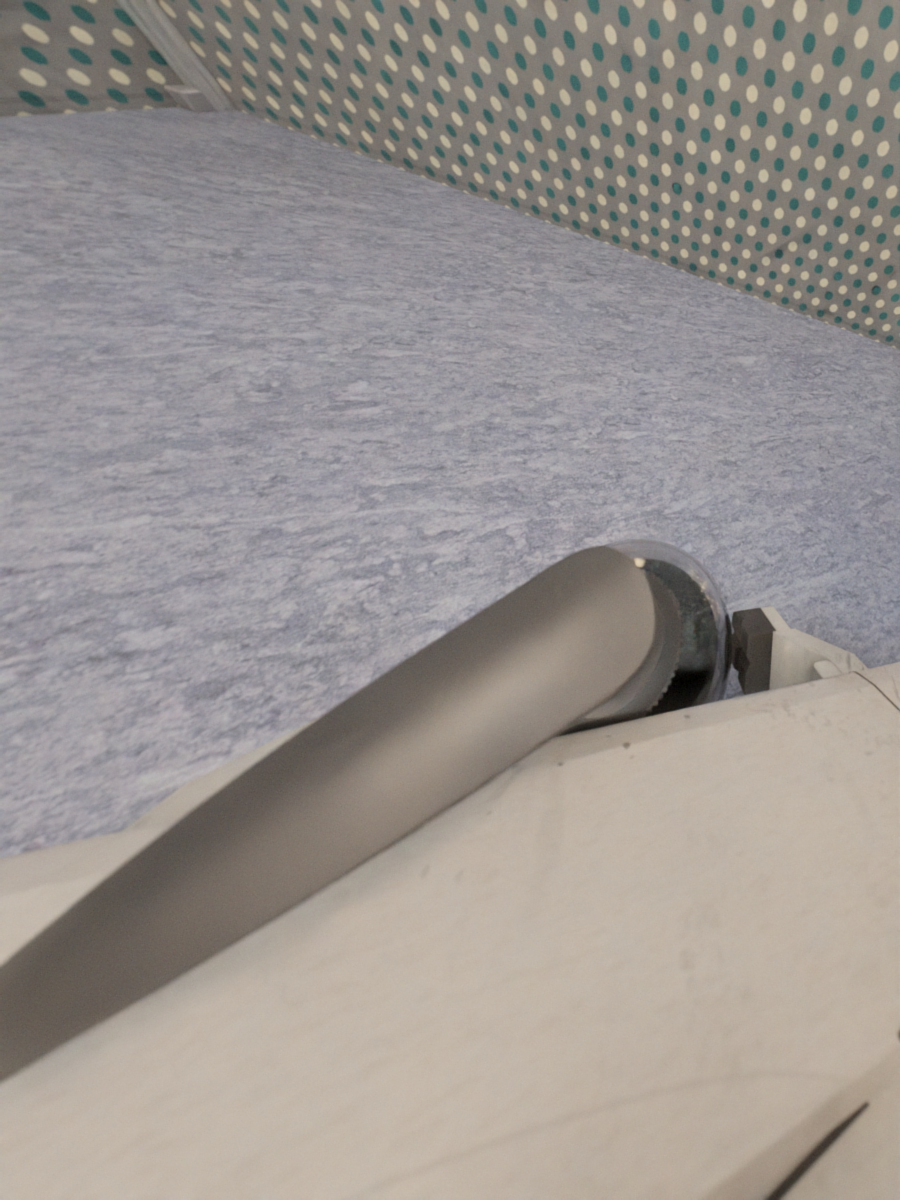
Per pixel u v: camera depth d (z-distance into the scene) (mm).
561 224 418
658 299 380
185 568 151
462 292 304
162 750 121
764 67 278
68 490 156
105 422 175
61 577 139
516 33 291
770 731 51
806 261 394
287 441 193
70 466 161
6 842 104
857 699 59
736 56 276
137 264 235
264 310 240
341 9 302
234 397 199
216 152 331
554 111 329
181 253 250
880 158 308
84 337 197
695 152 333
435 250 329
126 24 322
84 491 157
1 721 116
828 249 379
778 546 234
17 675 123
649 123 322
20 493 151
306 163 360
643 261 423
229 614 146
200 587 148
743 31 265
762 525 241
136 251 241
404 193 374
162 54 342
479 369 258
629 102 313
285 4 306
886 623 221
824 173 325
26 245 222
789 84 283
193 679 132
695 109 307
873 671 68
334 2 299
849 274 396
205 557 154
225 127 361
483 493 204
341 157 385
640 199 377
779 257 397
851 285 406
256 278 254
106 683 127
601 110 321
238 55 345
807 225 364
